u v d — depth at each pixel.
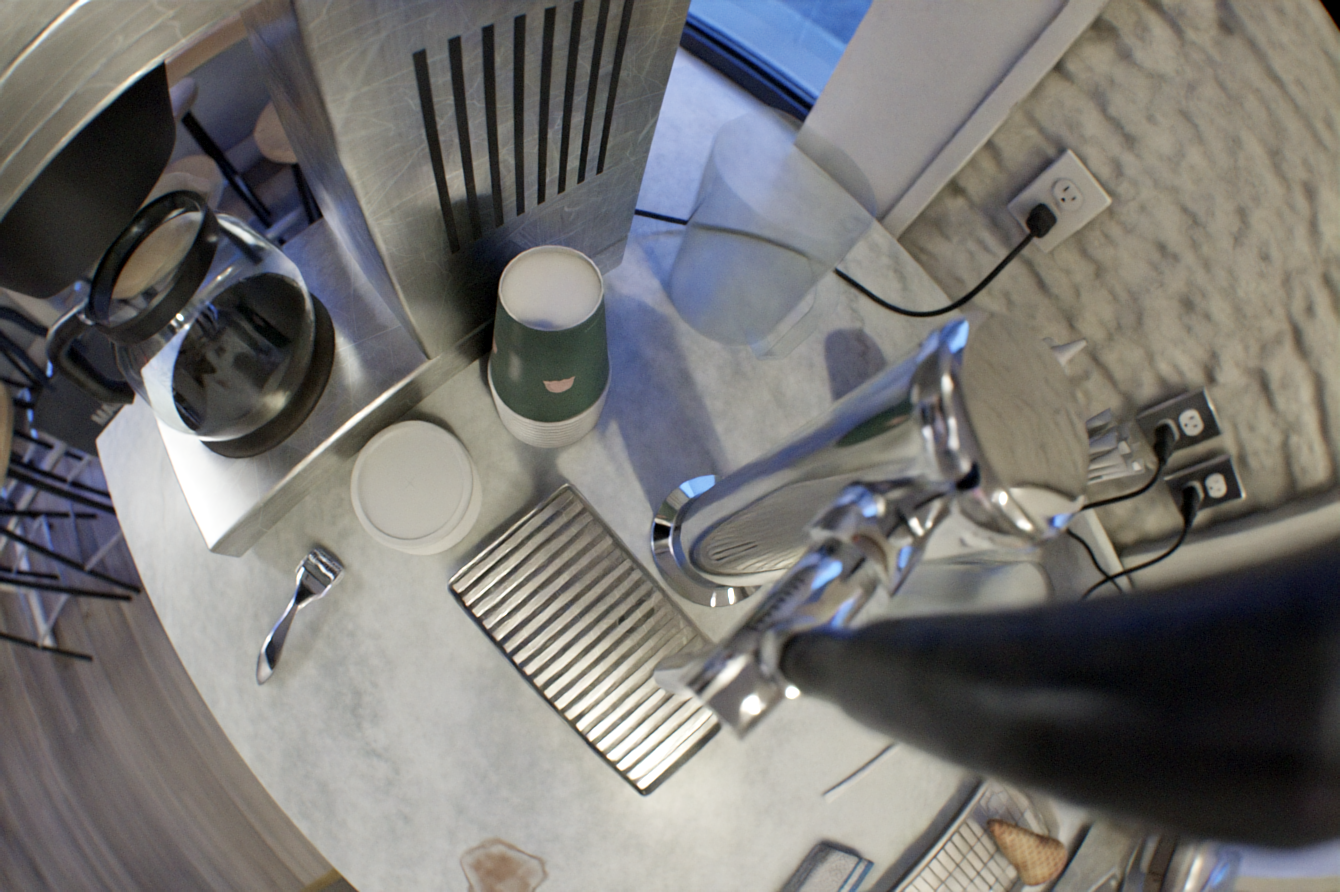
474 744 0.346
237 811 0.900
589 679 0.355
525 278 0.274
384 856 0.301
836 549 0.145
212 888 0.770
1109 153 0.284
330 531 0.366
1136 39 0.172
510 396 0.343
